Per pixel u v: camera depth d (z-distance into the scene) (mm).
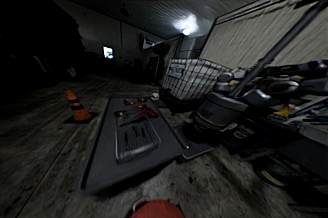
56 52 3009
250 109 559
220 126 710
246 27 1432
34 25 1581
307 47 967
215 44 1918
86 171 257
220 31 1808
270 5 1155
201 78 1438
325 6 345
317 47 916
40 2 1721
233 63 1621
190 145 960
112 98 783
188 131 1111
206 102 746
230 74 695
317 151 647
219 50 1845
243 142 1246
